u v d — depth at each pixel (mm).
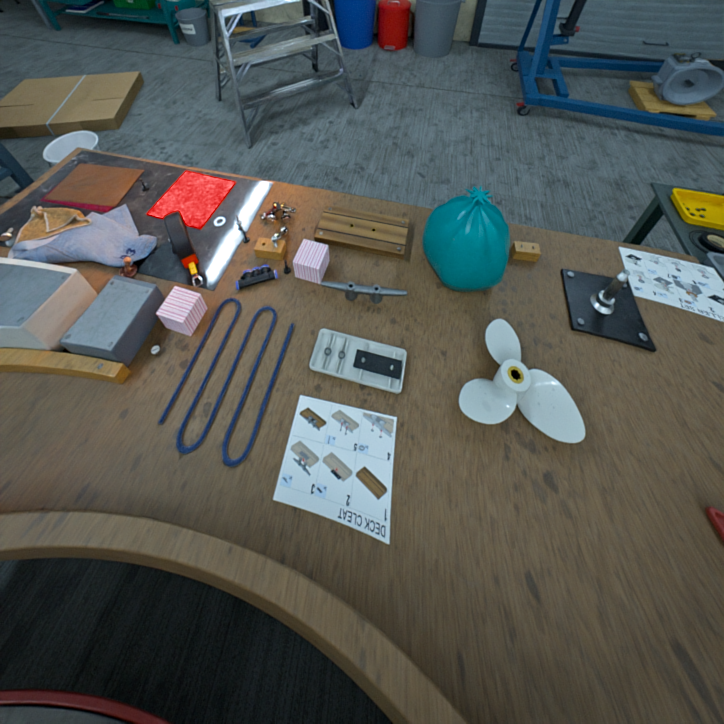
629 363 814
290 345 838
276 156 2613
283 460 691
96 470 707
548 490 677
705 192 1243
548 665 603
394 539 635
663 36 3434
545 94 3189
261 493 666
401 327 867
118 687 1214
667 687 616
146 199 1157
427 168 2519
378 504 654
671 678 619
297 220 1095
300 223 1087
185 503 668
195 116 2969
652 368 812
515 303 909
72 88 3089
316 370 793
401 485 669
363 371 794
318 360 811
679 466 722
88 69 3525
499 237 836
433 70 3506
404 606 608
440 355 821
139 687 1208
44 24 4281
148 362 813
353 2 3514
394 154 2624
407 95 3190
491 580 623
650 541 668
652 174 2473
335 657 590
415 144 2706
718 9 3243
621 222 2182
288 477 676
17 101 2946
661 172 2487
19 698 690
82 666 1238
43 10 4064
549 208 2263
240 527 647
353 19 3623
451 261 856
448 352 826
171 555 599
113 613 1261
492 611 612
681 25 3354
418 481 672
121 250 1012
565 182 2423
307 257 930
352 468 682
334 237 1022
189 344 839
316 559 626
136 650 1229
